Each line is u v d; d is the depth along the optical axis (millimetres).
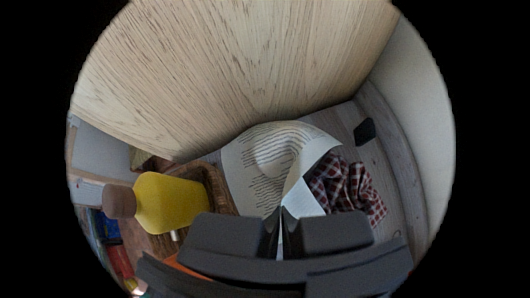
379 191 204
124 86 79
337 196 187
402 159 176
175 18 57
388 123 193
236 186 234
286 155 162
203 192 211
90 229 535
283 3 72
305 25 97
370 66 183
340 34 112
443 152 86
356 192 176
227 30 85
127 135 133
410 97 134
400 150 178
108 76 59
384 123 203
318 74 177
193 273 92
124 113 103
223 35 88
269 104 210
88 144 391
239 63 123
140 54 66
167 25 59
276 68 145
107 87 66
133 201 81
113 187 66
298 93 208
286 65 145
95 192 500
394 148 193
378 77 189
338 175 183
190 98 138
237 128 242
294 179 120
